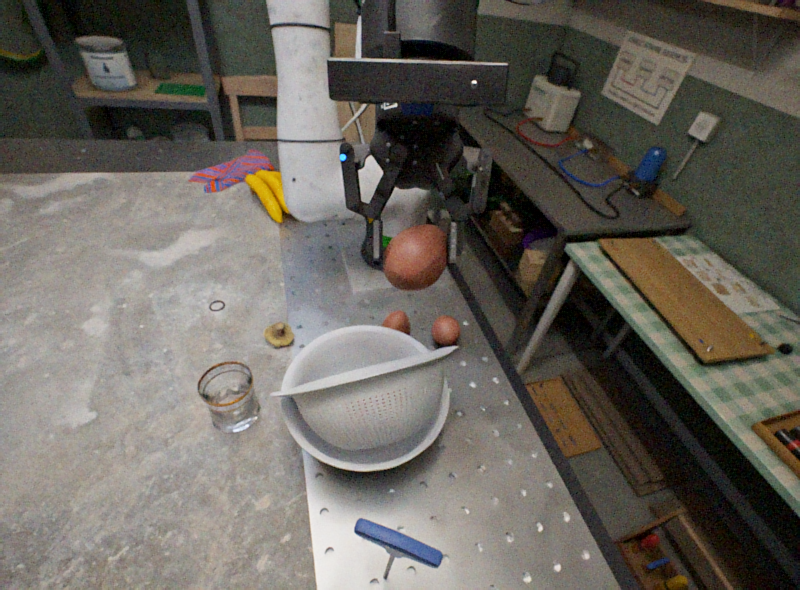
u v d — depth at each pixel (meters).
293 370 0.588
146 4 1.627
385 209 0.802
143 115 1.890
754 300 1.334
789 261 1.326
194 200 1.054
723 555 1.412
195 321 0.762
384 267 0.368
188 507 0.533
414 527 0.556
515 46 2.175
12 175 1.020
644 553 1.402
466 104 0.275
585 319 2.285
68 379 0.641
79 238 0.885
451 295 0.926
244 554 0.504
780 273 1.354
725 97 1.461
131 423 0.603
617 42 1.885
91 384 0.640
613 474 1.610
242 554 0.503
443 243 0.373
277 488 0.566
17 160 1.077
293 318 0.806
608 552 0.571
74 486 0.532
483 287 2.362
